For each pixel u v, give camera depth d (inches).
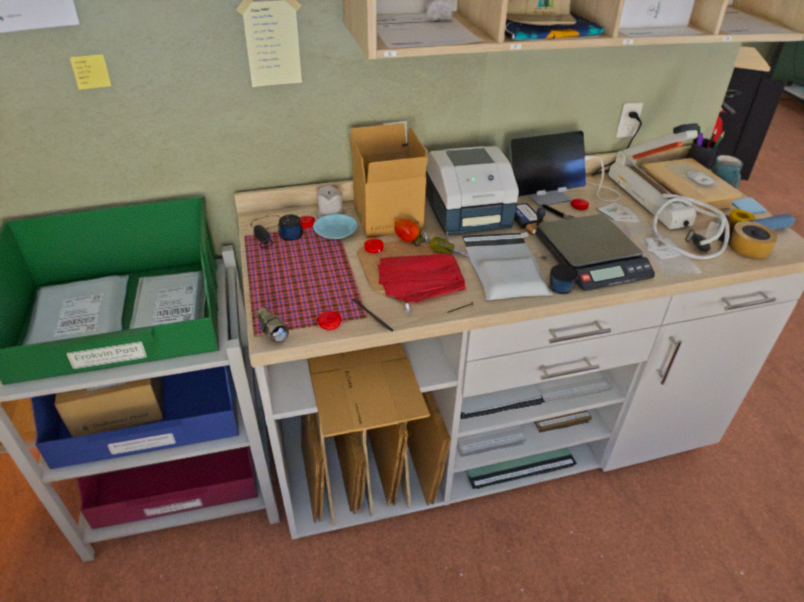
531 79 66.92
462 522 76.61
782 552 73.32
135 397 63.66
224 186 65.41
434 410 70.12
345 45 59.37
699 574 71.21
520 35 51.58
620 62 68.38
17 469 80.87
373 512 73.73
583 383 72.40
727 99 117.45
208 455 78.47
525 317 55.07
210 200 66.00
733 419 90.38
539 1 52.34
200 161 62.92
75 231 62.25
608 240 60.76
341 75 61.16
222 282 66.30
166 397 69.49
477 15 54.70
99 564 70.82
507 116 69.09
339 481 77.10
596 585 70.22
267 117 61.89
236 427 64.76
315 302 54.48
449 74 64.10
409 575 71.00
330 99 62.45
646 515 77.57
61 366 54.12
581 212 68.02
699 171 71.71
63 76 54.16
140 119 58.55
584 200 68.98
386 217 62.13
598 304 56.62
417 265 57.72
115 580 69.37
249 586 69.46
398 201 61.31
